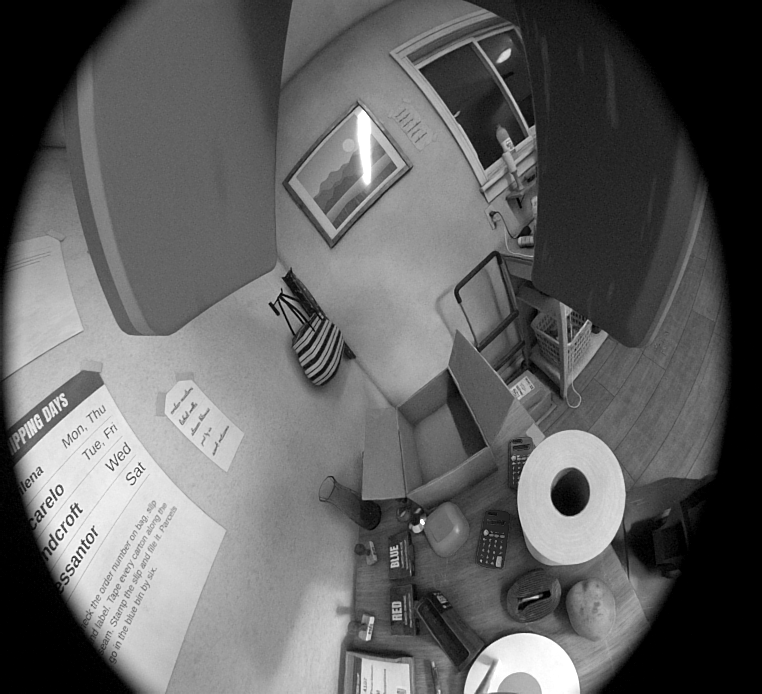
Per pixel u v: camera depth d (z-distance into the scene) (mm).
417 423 615
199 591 115
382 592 285
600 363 621
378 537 412
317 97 642
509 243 851
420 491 340
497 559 196
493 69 497
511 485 271
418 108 658
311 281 1051
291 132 721
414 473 434
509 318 885
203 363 359
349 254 991
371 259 998
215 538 195
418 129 708
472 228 894
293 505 381
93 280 120
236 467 317
